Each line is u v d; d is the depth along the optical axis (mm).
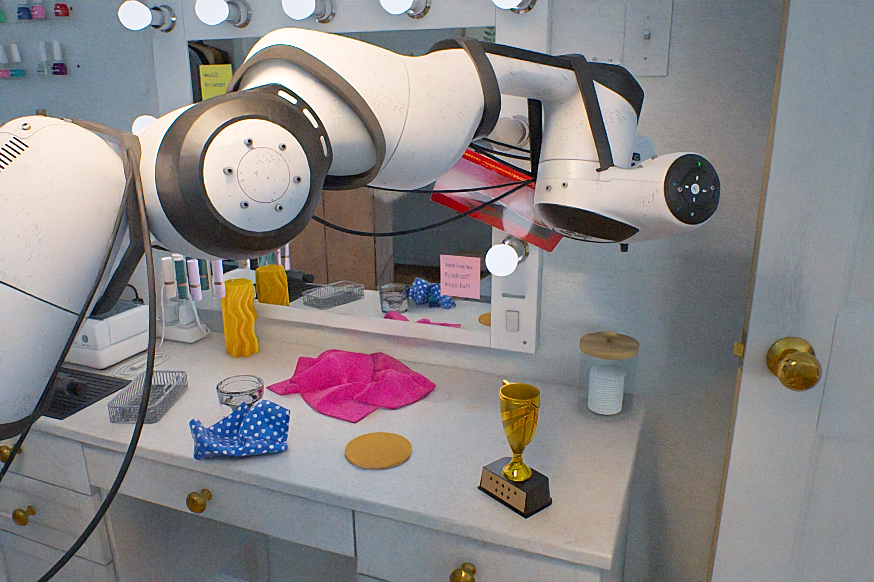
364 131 505
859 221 860
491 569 857
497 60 592
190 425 987
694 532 1232
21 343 384
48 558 1229
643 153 797
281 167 405
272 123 408
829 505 976
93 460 1095
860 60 802
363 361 1239
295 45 479
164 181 397
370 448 1005
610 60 692
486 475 895
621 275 1151
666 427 1196
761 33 975
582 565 806
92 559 1176
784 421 952
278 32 491
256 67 483
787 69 824
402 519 872
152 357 385
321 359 1275
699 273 1103
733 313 1100
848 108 820
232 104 402
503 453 999
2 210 375
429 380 1223
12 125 398
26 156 386
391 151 524
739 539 1021
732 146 1032
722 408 1150
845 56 805
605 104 666
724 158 1041
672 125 1055
